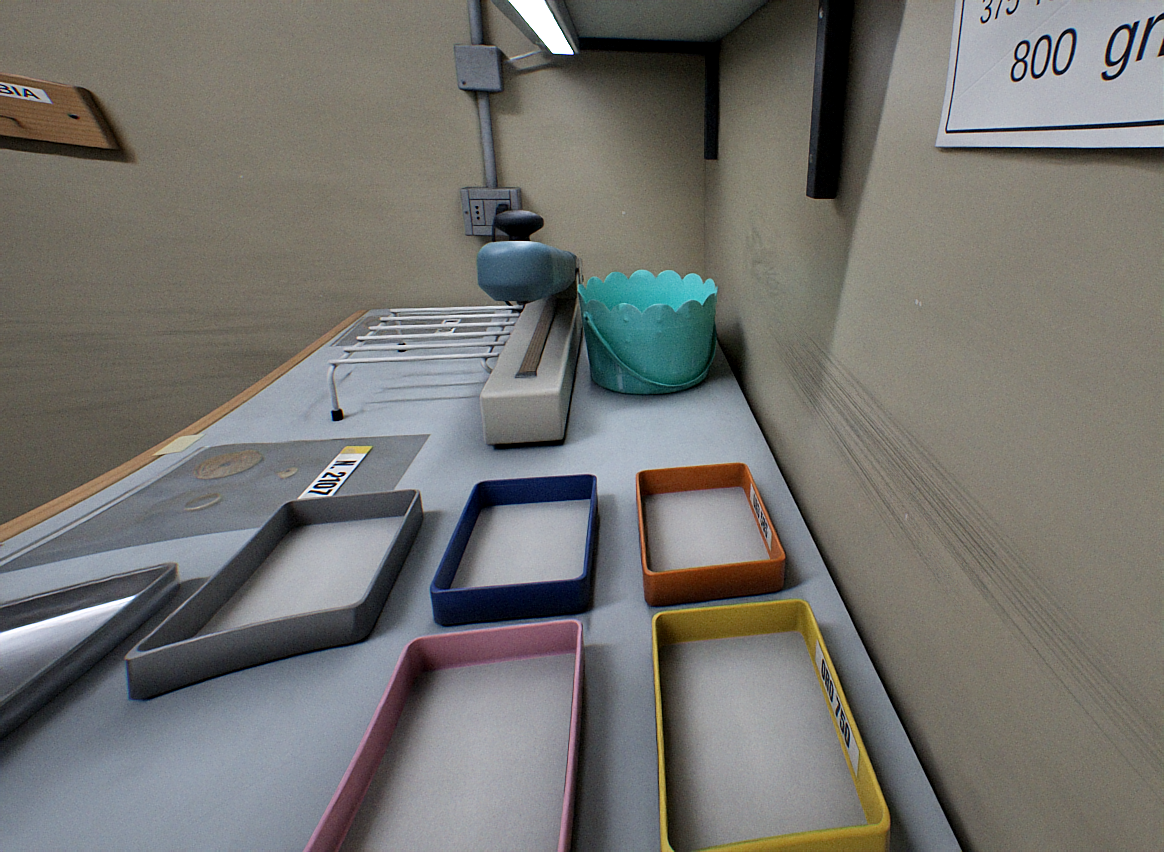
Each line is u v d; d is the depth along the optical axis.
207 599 0.423
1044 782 0.263
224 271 1.071
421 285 1.128
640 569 0.471
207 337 1.100
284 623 0.389
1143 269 0.199
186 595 0.455
